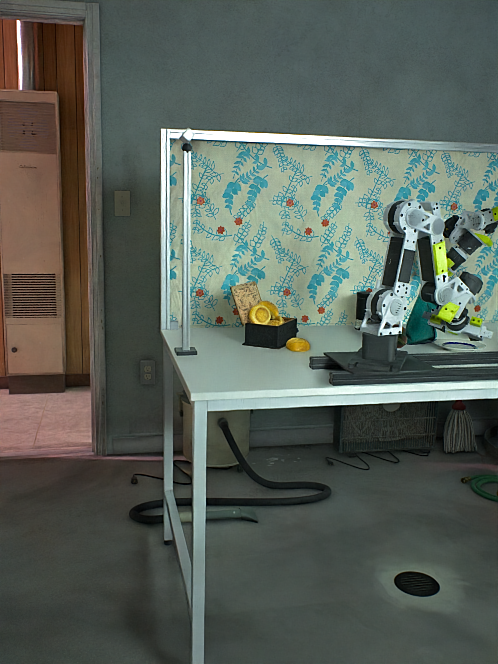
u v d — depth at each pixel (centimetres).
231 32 301.5
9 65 400.2
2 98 387.2
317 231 235.1
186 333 191.1
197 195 223.9
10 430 356.9
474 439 339.4
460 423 336.1
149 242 311.6
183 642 188.2
